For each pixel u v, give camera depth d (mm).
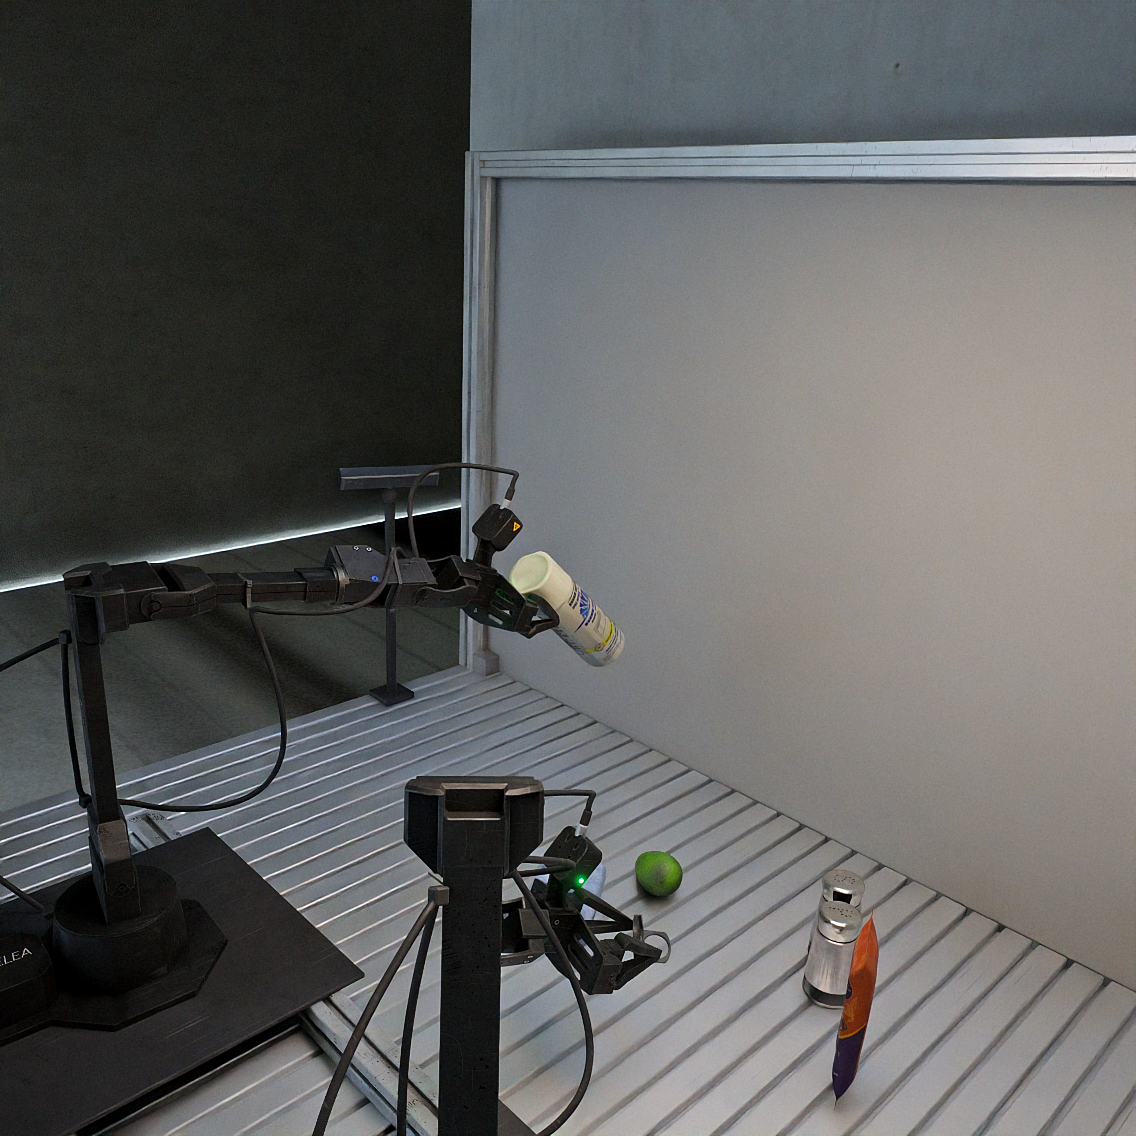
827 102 1415
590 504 1751
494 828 695
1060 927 1287
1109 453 1139
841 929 1152
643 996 1193
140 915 1089
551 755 1719
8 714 3663
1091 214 1107
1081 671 1207
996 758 1305
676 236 1512
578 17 1714
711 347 1504
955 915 1358
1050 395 1173
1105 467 1145
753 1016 1167
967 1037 1151
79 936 1061
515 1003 1172
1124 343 1107
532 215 1719
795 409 1421
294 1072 1063
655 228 1537
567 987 1199
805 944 1290
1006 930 1333
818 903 1370
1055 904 1286
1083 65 1175
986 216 1186
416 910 1319
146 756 3427
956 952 1288
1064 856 1265
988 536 1257
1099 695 1198
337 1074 592
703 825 1536
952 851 1376
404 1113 674
